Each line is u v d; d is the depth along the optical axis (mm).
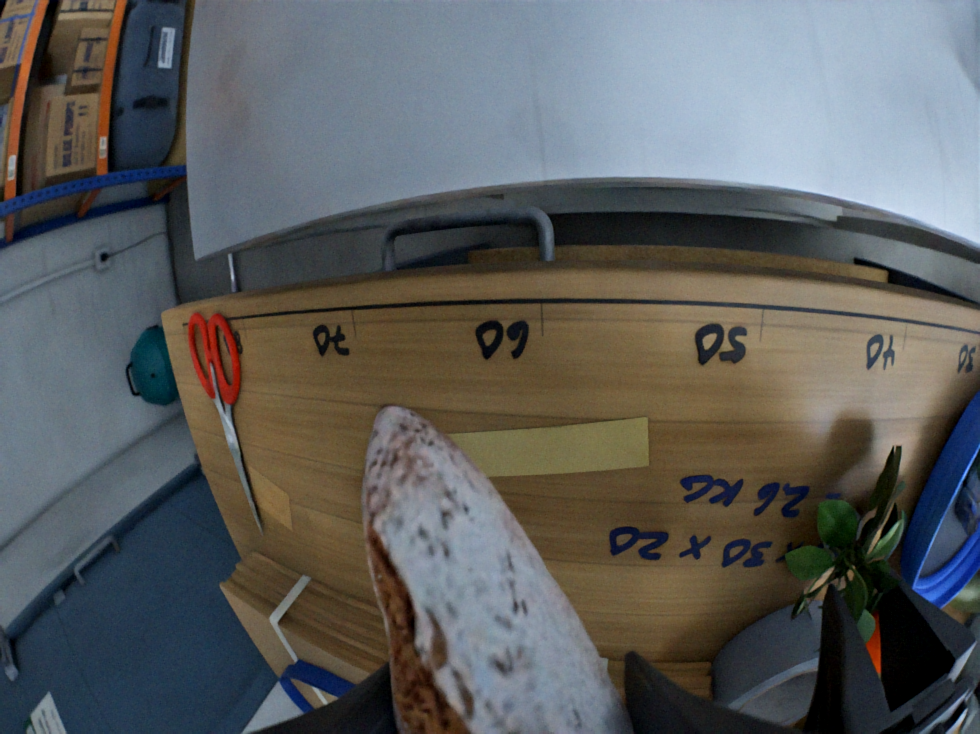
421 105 119
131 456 1215
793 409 140
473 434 191
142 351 1184
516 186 121
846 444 133
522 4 97
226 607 657
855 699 52
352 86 122
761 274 130
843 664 69
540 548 203
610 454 173
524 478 191
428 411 195
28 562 443
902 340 108
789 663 135
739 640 180
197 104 144
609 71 99
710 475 162
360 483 228
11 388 586
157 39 786
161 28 776
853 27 57
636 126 102
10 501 506
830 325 123
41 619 327
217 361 233
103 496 915
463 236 1074
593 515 187
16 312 605
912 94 53
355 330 193
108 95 643
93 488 946
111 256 1146
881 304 109
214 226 164
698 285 139
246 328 219
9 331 569
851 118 73
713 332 142
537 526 199
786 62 76
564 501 189
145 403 1408
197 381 259
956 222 59
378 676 77
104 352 1151
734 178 98
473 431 191
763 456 151
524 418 180
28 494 628
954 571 98
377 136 126
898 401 116
